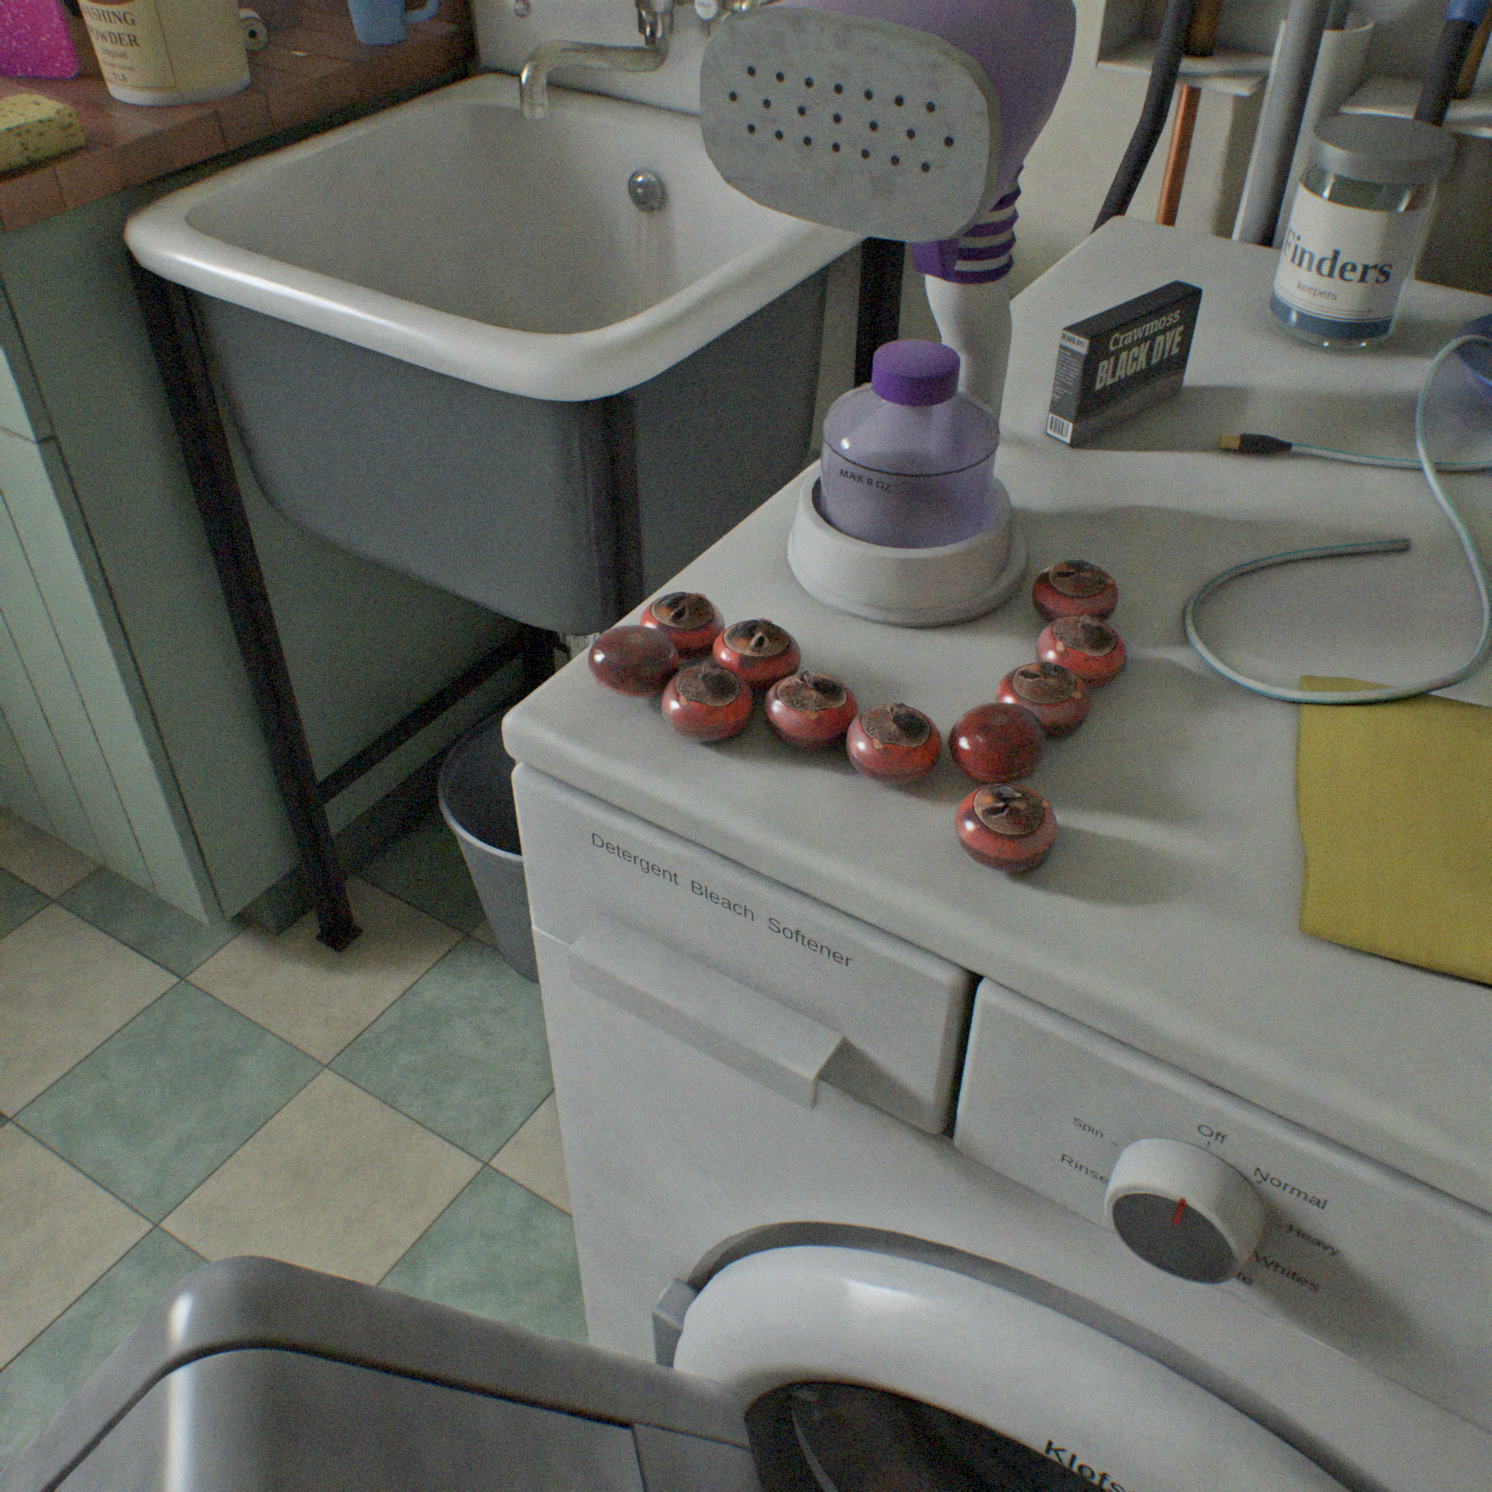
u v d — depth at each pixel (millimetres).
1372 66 1037
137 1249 1433
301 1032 1634
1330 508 764
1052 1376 629
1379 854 557
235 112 1255
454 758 1627
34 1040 1625
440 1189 1484
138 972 1699
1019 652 668
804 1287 718
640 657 616
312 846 1654
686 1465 610
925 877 558
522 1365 574
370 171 1331
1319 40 954
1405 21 1011
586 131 1343
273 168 1243
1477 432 827
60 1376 1337
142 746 1452
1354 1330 543
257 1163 1506
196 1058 1607
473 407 1059
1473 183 1050
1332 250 863
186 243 1112
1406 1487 588
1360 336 889
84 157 1155
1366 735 614
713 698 604
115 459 1294
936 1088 604
